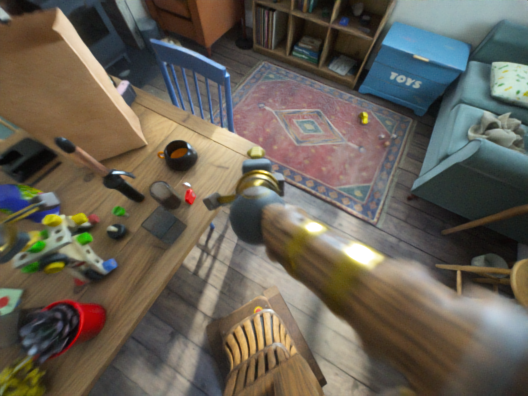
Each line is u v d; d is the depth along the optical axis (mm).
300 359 480
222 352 1026
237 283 1281
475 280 1295
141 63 2097
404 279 102
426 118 1887
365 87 1936
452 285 1306
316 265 139
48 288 569
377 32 1566
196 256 1341
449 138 1268
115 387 1065
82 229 606
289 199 1523
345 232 1431
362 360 1136
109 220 652
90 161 467
